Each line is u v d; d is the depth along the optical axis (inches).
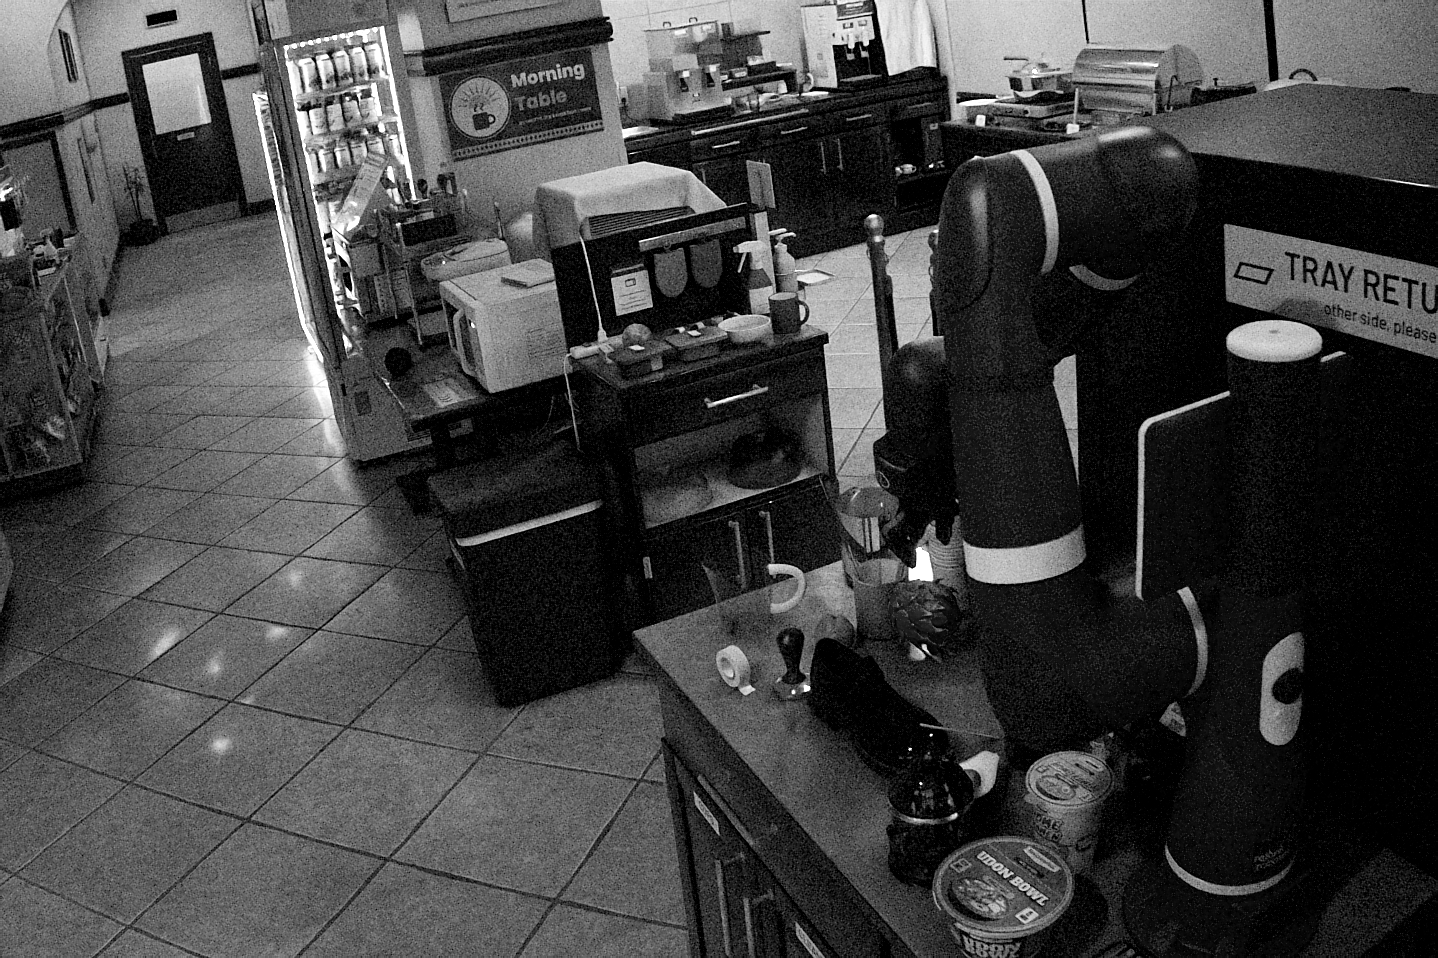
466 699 130.74
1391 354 37.96
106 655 154.16
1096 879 43.70
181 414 259.32
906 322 229.81
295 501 197.85
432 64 194.76
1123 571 39.26
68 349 252.44
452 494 124.07
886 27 285.27
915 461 52.85
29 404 215.74
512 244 192.75
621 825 104.82
